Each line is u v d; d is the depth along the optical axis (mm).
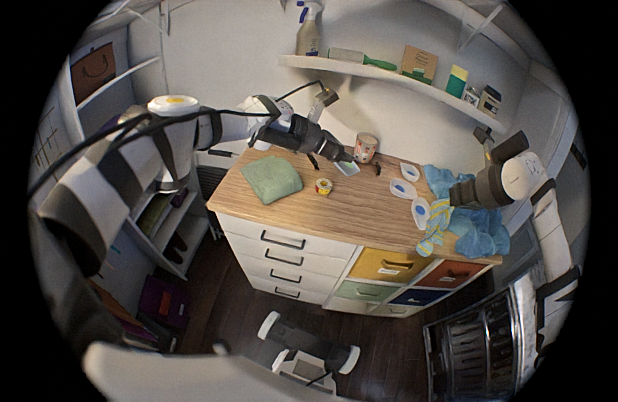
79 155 414
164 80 685
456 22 317
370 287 851
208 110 241
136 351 483
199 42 560
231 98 768
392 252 603
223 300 1229
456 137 664
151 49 535
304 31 451
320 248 648
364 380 910
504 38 228
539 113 280
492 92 393
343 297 1015
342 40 523
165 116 182
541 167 160
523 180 168
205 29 513
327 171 718
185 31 508
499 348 393
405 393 793
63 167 351
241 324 1135
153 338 663
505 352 339
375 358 1020
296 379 345
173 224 1109
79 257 72
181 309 1034
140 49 518
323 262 719
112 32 286
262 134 395
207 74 684
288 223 568
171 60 618
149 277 1016
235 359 77
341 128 790
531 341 213
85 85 275
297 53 511
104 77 365
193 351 930
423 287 759
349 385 889
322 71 628
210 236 1552
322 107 456
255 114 319
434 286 745
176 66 646
